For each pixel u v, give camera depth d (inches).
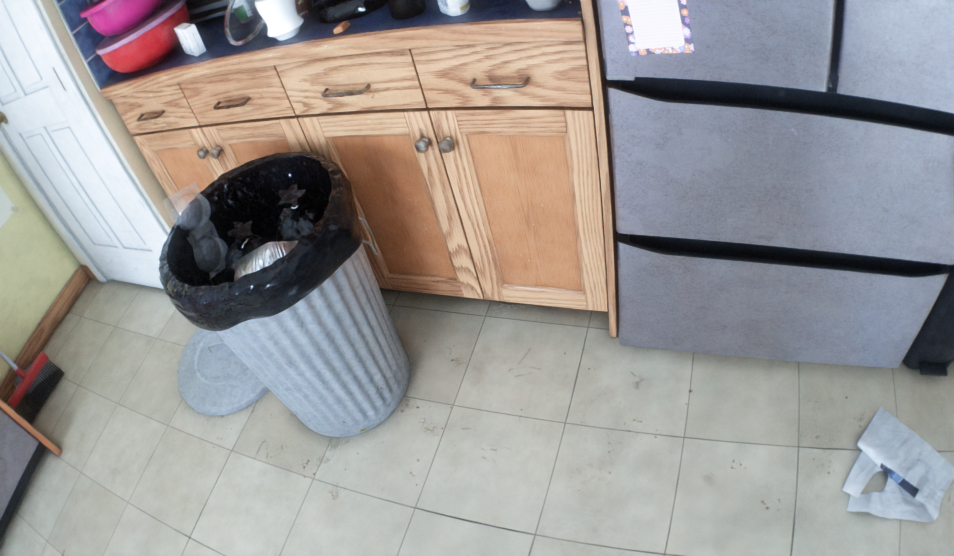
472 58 41.59
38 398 71.78
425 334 67.69
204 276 51.39
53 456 65.39
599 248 52.48
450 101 45.26
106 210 72.31
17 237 76.62
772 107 33.35
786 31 28.78
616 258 54.82
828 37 27.81
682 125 36.64
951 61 24.51
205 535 54.20
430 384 62.75
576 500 50.22
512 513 50.71
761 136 34.91
